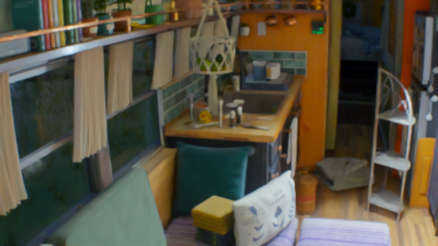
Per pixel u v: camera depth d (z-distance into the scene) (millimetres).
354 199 3486
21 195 1293
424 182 3183
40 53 1144
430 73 2982
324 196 3566
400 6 3798
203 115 2471
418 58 3202
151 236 1807
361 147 4661
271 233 2065
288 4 3591
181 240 2141
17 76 1319
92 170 1835
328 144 4545
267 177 2420
